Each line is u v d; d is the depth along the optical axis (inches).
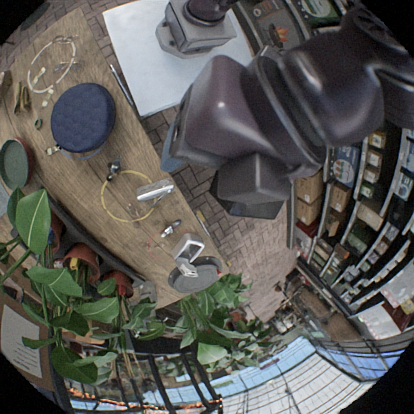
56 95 8.78
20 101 5.60
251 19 25.83
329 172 46.44
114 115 11.56
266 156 2.98
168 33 12.54
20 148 8.15
